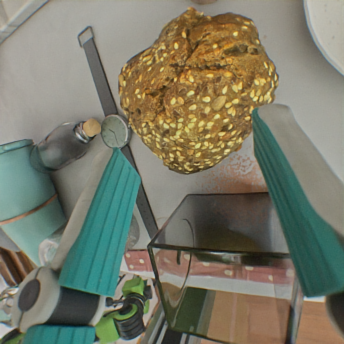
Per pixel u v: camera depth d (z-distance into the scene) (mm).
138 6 128
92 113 177
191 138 109
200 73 92
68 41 162
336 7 81
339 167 111
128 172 86
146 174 174
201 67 95
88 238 54
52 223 209
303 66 102
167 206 177
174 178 164
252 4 102
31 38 180
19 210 178
